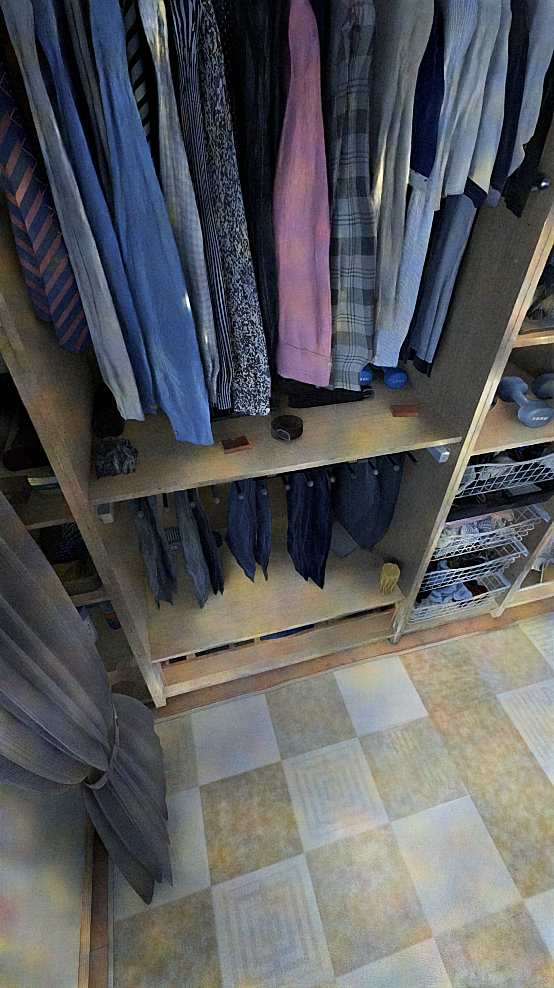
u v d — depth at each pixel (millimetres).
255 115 657
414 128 728
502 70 696
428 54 668
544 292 1038
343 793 1514
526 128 766
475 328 1073
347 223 774
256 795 1509
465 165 763
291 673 1826
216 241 733
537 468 1404
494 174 790
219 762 1582
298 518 1523
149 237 712
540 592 2021
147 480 1053
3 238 745
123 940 1260
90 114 648
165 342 833
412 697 1751
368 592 1725
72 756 832
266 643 1654
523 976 1214
